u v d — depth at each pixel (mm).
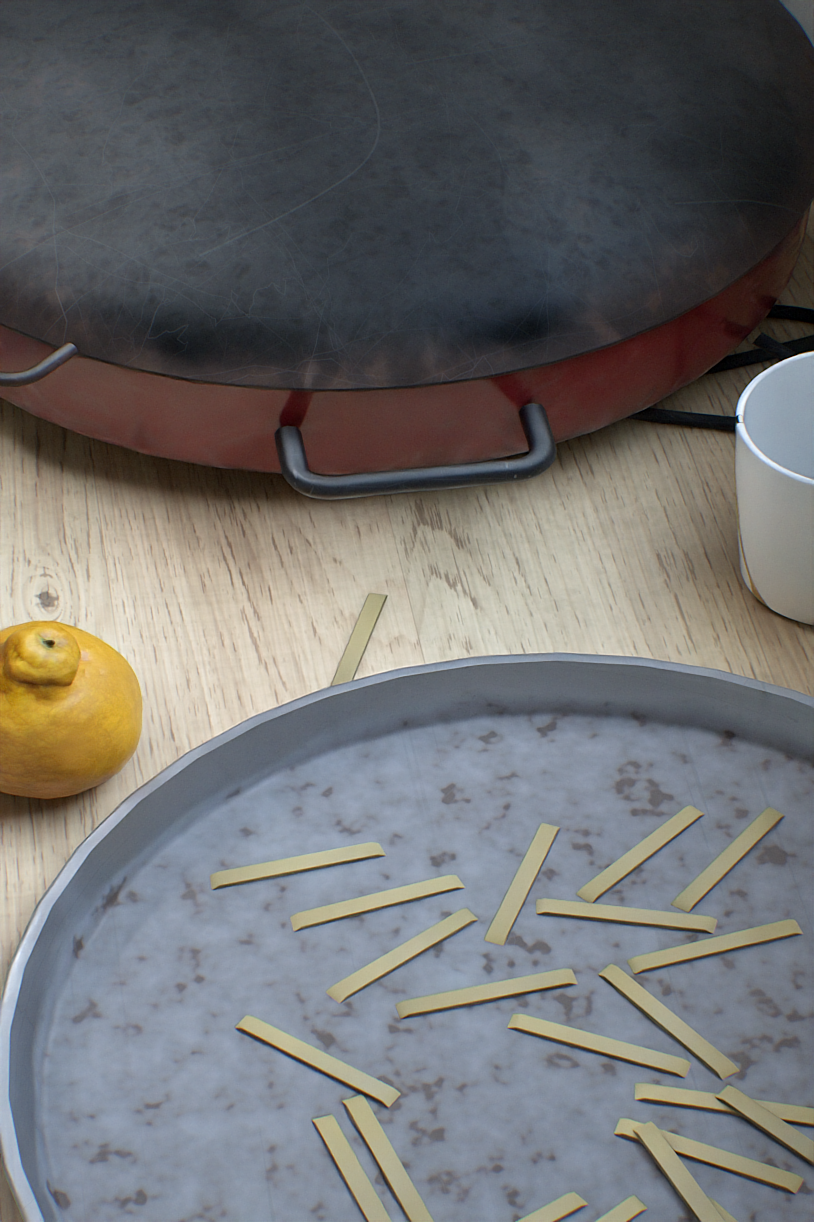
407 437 1027
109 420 1042
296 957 916
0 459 1091
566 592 1040
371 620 1026
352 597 1038
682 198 1039
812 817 959
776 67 1105
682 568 1049
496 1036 894
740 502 997
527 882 936
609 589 1041
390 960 913
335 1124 868
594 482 1082
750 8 1133
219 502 1074
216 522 1066
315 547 1056
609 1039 891
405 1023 898
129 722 944
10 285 1020
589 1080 882
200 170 1030
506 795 966
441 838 952
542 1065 886
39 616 1030
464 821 957
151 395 1020
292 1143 866
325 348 994
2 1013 869
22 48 1088
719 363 1124
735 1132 869
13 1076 857
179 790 944
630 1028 897
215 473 1085
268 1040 890
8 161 1046
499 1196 852
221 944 920
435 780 971
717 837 953
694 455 1093
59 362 1002
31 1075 873
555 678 982
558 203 1026
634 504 1073
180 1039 893
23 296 1017
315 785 969
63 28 1094
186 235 1013
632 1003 903
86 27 1092
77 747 929
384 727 982
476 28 1086
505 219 1019
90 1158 862
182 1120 872
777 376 997
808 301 1160
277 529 1063
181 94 1057
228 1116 873
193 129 1044
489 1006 903
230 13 1091
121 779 974
